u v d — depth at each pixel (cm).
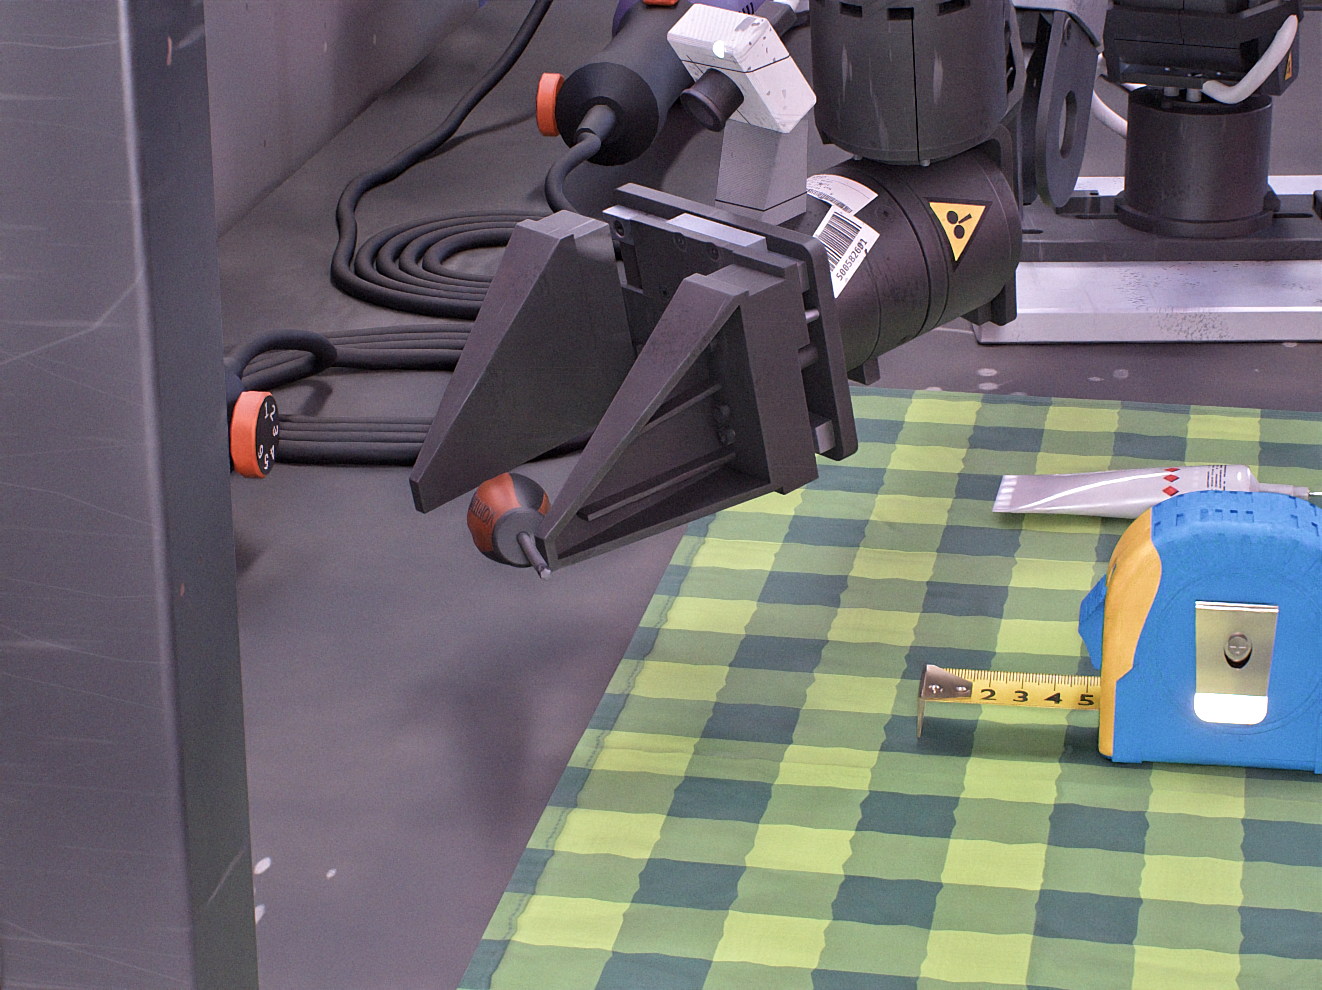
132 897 45.5
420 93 180.4
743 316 94.8
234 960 47.6
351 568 114.0
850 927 88.8
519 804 96.2
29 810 45.3
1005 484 119.4
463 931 88.9
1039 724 101.1
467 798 96.6
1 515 43.7
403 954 87.7
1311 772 97.7
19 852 45.6
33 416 43.1
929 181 103.1
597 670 105.5
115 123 41.4
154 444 43.0
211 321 44.8
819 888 90.9
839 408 98.8
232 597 46.5
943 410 129.1
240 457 112.3
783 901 90.2
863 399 130.4
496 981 86.1
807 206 101.5
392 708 102.8
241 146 162.1
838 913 89.6
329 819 95.4
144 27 41.4
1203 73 143.0
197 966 45.9
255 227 155.1
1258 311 136.7
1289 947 87.6
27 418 43.2
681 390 97.0
